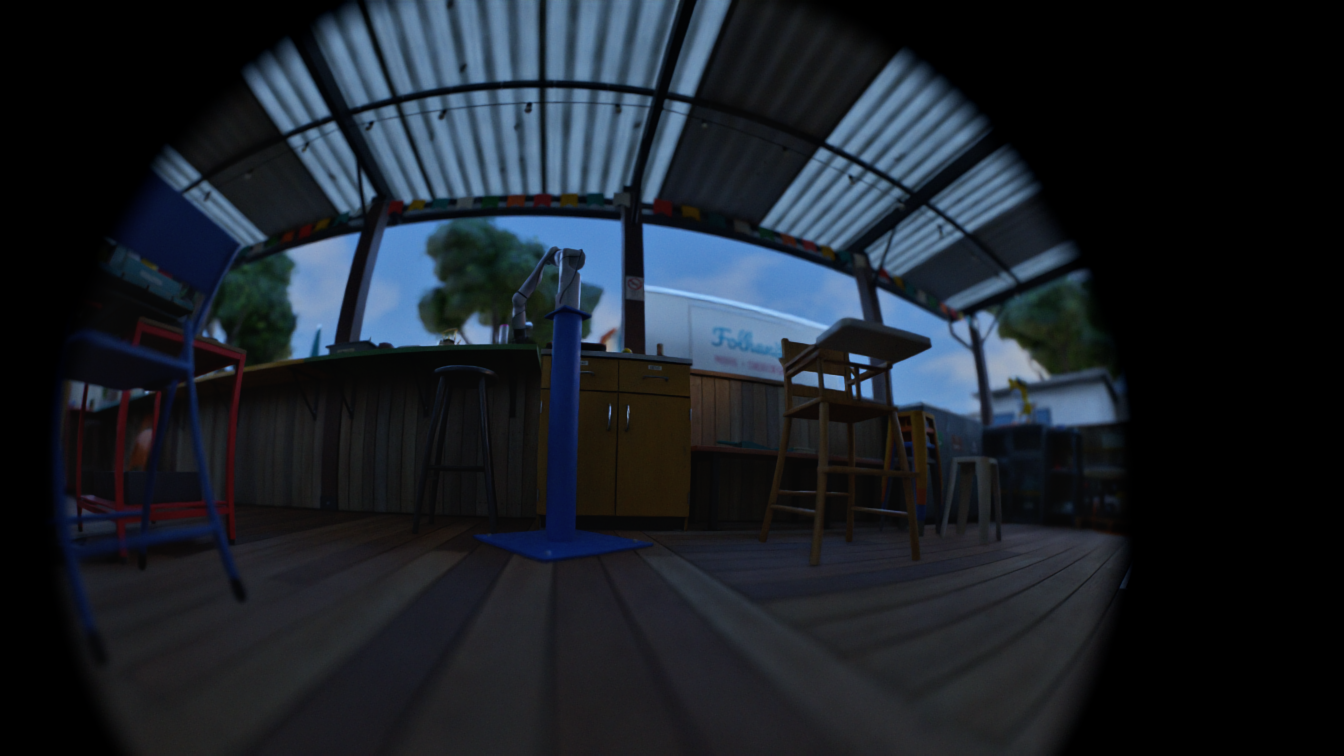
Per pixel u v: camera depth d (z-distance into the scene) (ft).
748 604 2.296
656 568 3.398
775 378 14.606
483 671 1.393
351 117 4.118
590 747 0.951
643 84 4.446
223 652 1.017
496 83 4.272
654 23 2.846
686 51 3.413
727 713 1.100
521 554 3.822
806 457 6.277
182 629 1.034
